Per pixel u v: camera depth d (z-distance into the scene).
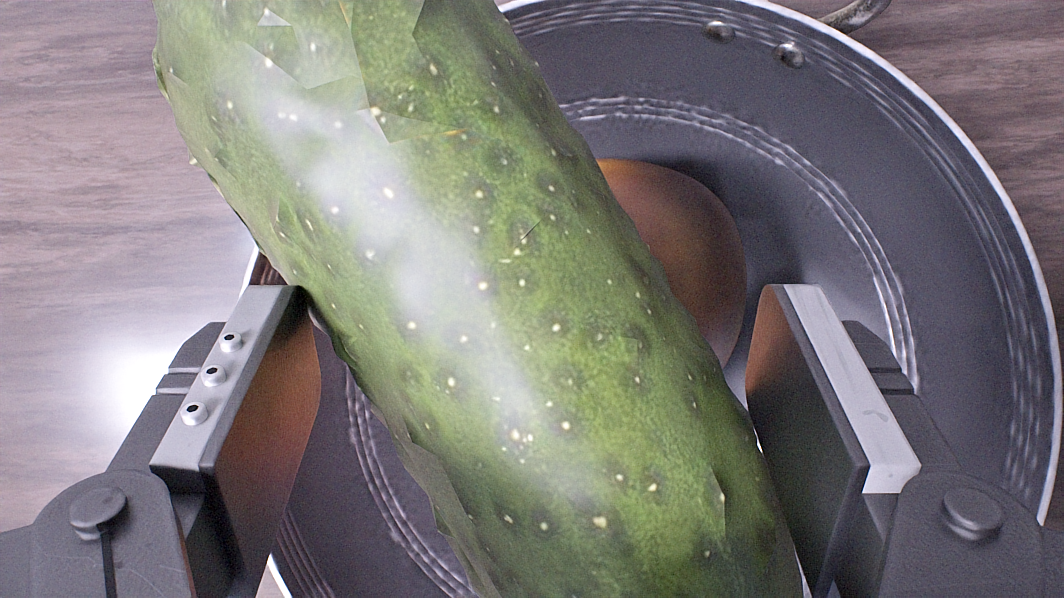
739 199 0.359
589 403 0.096
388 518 0.360
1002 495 0.076
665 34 0.314
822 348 0.096
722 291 0.282
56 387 0.416
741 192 0.357
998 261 0.286
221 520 0.086
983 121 0.358
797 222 0.351
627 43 0.321
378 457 0.366
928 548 0.071
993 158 0.357
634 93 0.343
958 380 0.314
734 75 0.323
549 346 0.095
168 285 0.408
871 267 0.338
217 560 0.086
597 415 0.096
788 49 0.296
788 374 0.101
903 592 0.067
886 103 0.291
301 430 0.112
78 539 0.072
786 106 0.324
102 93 0.413
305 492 0.336
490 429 0.097
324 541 0.334
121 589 0.068
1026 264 0.273
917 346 0.329
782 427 0.104
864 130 0.309
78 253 0.415
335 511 0.345
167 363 0.408
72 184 0.415
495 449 0.098
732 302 0.288
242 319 0.103
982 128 0.358
